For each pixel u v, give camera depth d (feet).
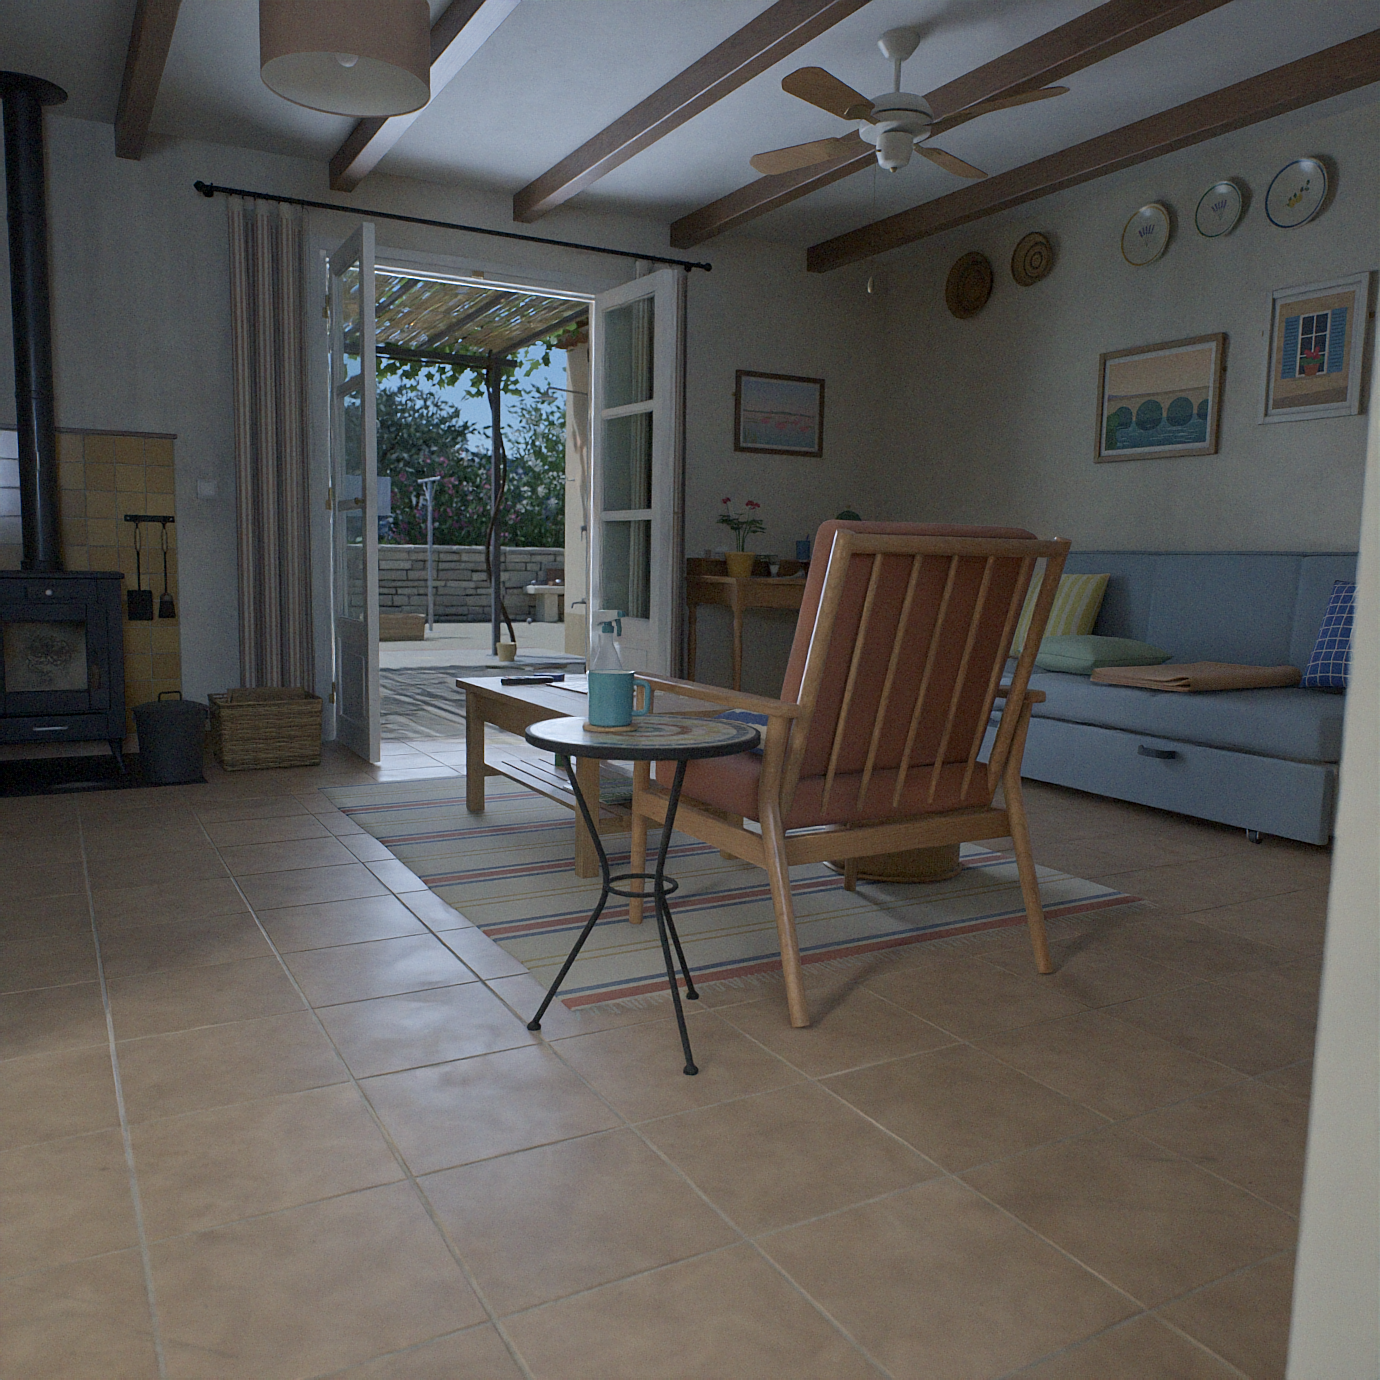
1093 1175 5.300
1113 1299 4.402
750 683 20.573
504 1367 3.972
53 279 14.715
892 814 7.671
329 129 14.882
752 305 19.730
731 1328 4.197
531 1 11.341
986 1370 4.001
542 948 8.197
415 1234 4.741
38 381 13.932
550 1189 5.099
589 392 19.301
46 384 14.012
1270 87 12.564
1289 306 14.337
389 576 46.707
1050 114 13.935
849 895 9.644
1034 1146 5.559
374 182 16.494
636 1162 5.342
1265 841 11.890
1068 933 8.793
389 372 30.358
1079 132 14.495
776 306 19.963
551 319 27.507
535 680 12.162
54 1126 5.564
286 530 15.838
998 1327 4.229
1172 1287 4.482
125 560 15.444
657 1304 4.325
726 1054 6.529
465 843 11.138
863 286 20.800
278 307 15.879
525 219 17.450
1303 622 13.711
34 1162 5.233
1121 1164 5.402
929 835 7.735
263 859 10.467
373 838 11.317
